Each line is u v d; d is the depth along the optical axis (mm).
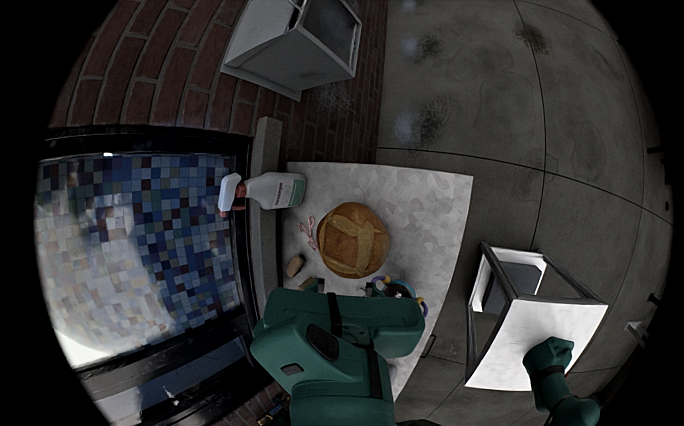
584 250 619
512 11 512
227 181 333
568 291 685
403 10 957
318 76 453
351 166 470
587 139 520
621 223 391
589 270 584
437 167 1117
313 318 190
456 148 1038
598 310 202
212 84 318
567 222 698
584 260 616
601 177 493
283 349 104
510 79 749
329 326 171
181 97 261
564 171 676
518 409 762
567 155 644
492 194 965
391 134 1232
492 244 994
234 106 399
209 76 300
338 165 488
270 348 106
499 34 668
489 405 955
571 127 582
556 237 751
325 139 785
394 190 425
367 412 79
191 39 205
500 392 915
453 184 359
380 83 1156
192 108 296
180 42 186
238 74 364
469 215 1054
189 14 156
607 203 478
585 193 596
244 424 470
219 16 225
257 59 334
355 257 378
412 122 1147
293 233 604
